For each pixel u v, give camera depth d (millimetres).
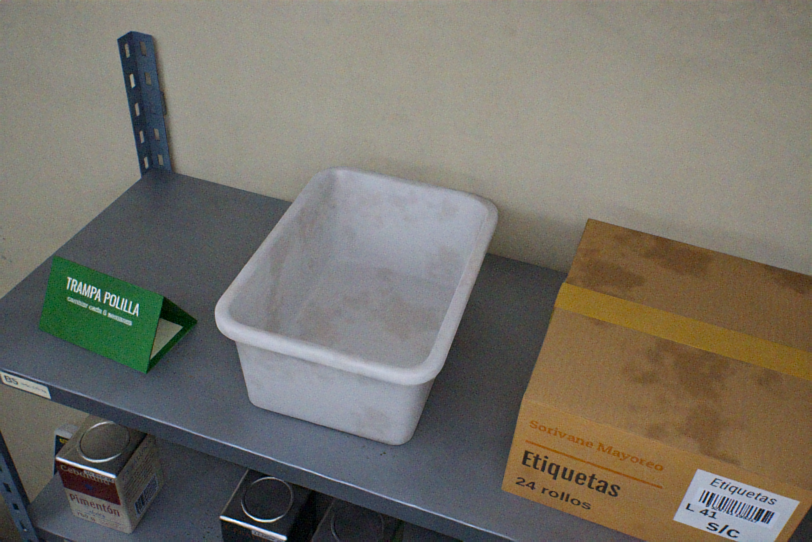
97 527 1237
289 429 934
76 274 1006
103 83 1297
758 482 739
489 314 1113
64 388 961
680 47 961
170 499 1283
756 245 1084
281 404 934
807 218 1037
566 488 842
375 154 1203
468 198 1070
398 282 1148
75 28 1249
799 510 741
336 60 1128
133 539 1225
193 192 1297
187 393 967
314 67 1147
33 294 1085
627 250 983
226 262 1164
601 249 981
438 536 1262
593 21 977
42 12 1251
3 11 1276
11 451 2204
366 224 1140
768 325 890
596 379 809
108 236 1194
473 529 852
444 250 1124
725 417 780
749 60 944
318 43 1122
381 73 1117
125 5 1192
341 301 1108
